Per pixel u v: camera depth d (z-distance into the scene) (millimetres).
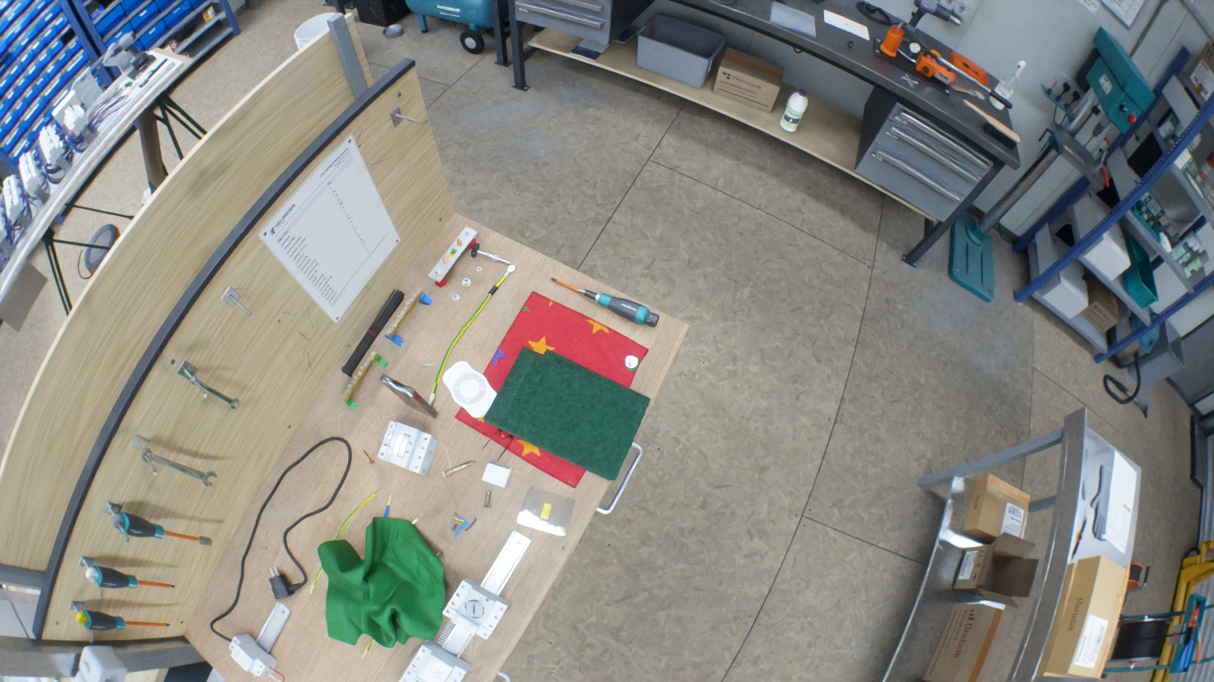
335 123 645
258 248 598
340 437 847
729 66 2123
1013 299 2029
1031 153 1758
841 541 1508
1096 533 684
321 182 665
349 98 736
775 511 1575
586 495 822
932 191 1702
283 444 818
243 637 604
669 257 2063
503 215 2141
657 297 1973
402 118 747
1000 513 1213
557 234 2100
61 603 289
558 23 2038
